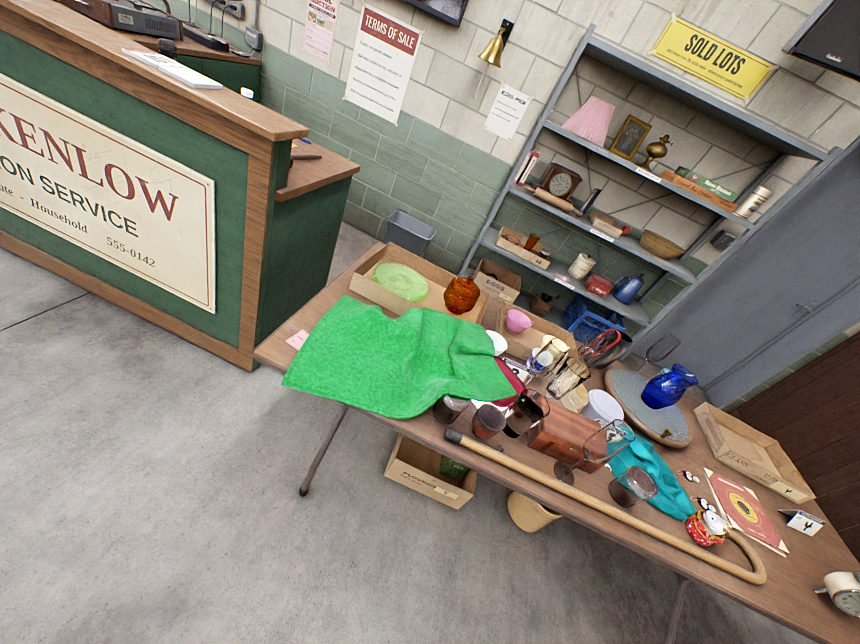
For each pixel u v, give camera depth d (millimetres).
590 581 1413
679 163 2123
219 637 917
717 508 951
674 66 1899
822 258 2398
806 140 1916
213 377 1461
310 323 895
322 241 1576
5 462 1017
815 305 2565
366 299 1062
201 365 1482
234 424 1348
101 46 858
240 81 2347
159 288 1401
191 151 1021
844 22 1435
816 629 774
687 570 763
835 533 1068
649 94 1989
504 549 1379
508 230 2573
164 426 1249
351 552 1175
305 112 2567
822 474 2174
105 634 851
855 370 2266
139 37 1728
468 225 2691
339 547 1172
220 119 930
